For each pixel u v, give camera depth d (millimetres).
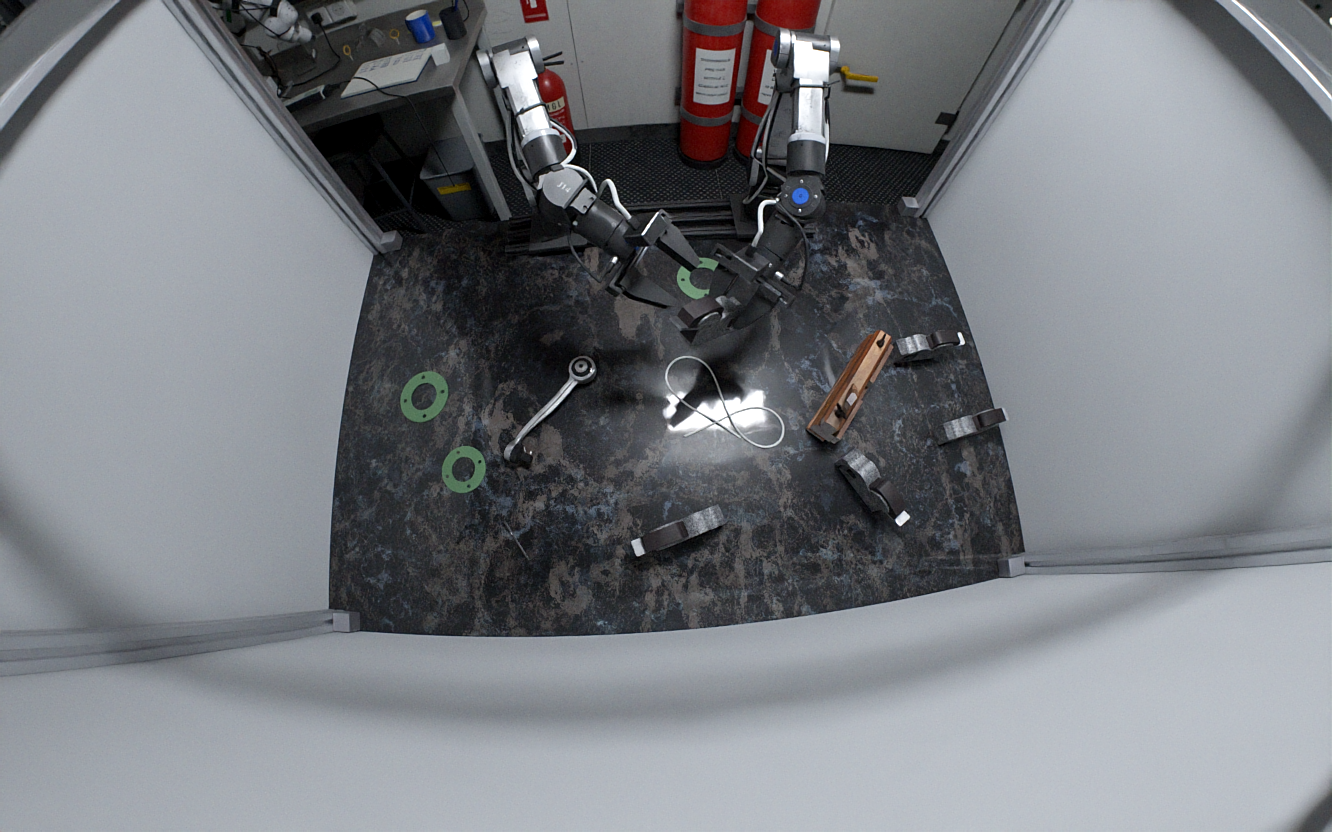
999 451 794
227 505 519
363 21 1173
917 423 813
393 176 1732
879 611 648
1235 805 67
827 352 857
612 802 190
